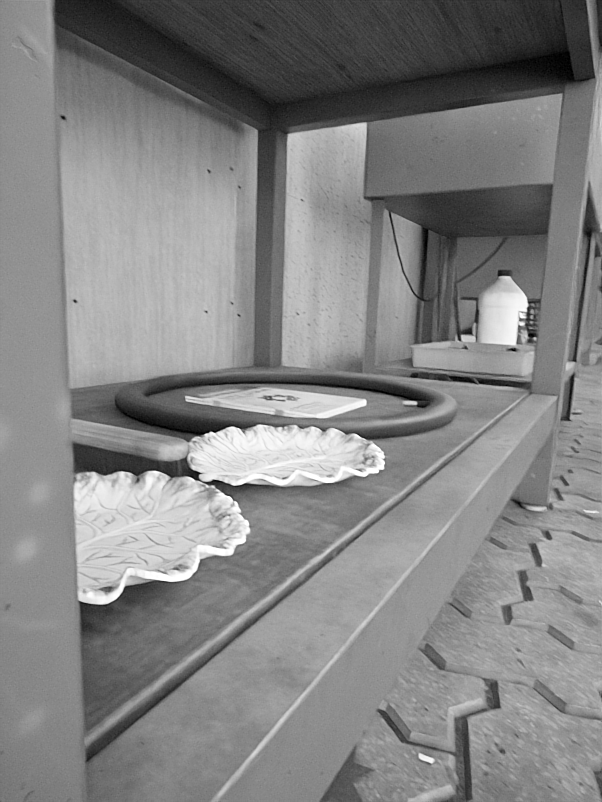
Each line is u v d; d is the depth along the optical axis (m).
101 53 0.903
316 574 0.281
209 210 1.177
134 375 1.048
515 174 1.221
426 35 0.853
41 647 0.090
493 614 0.656
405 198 1.389
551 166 1.184
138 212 1.009
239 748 0.169
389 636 0.270
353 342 1.897
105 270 0.961
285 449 0.494
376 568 0.290
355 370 1.940
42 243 0.082
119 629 0.226
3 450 0.081
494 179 1.244
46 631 0.091
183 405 0.734
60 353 0.087
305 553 0.302
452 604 0.689
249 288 1.335
